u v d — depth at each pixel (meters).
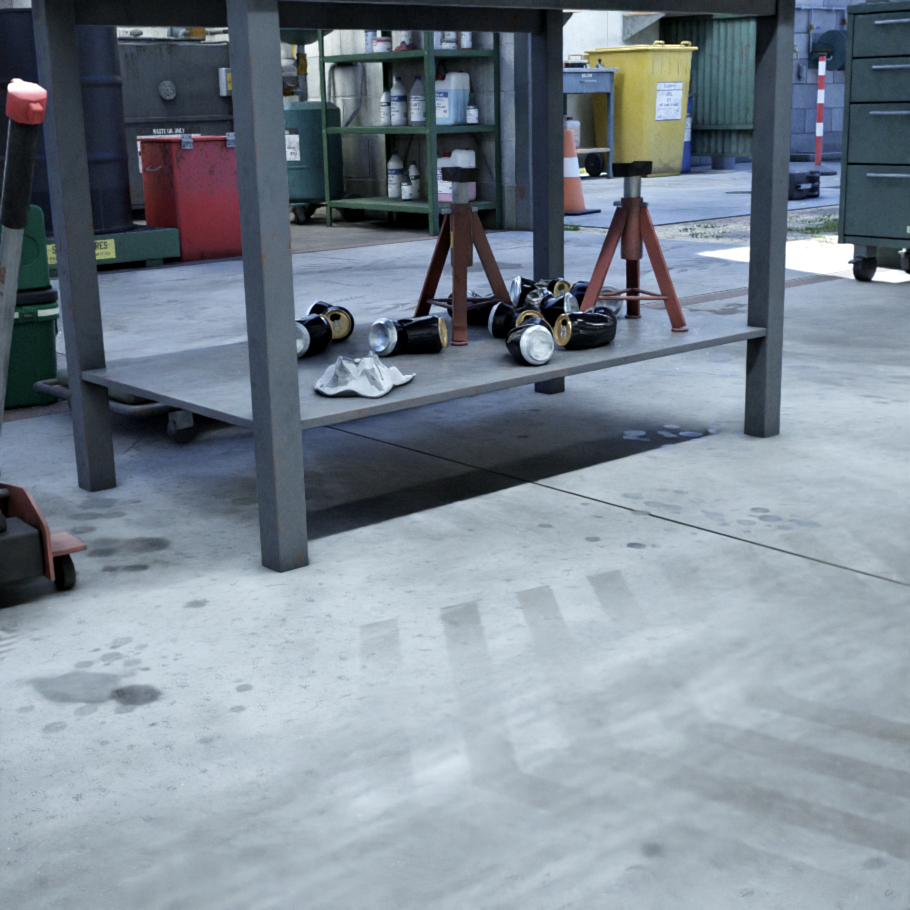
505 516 2.192
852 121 4.638
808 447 2.571
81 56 5.445
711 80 11.670
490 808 1.285
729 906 1.126
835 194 8.772
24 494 1.862
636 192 2.576
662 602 1.804
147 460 2.594
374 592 1.867
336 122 7.544
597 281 2.601
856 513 2.163
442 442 2.676
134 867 1.200
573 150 7.715
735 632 1.697
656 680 1.564
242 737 1.448
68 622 1.785
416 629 1.732
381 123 7.404
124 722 1.490
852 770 1.340
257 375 1.901
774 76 2.481
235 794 1.329
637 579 1.892
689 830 1.244
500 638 1.697
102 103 5.552
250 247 1.855
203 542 2.098
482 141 7.013
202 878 1.185
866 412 2.838
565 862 1.196
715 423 2.775
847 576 1.883
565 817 1.271
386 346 2.379
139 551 2.063
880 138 4.570
